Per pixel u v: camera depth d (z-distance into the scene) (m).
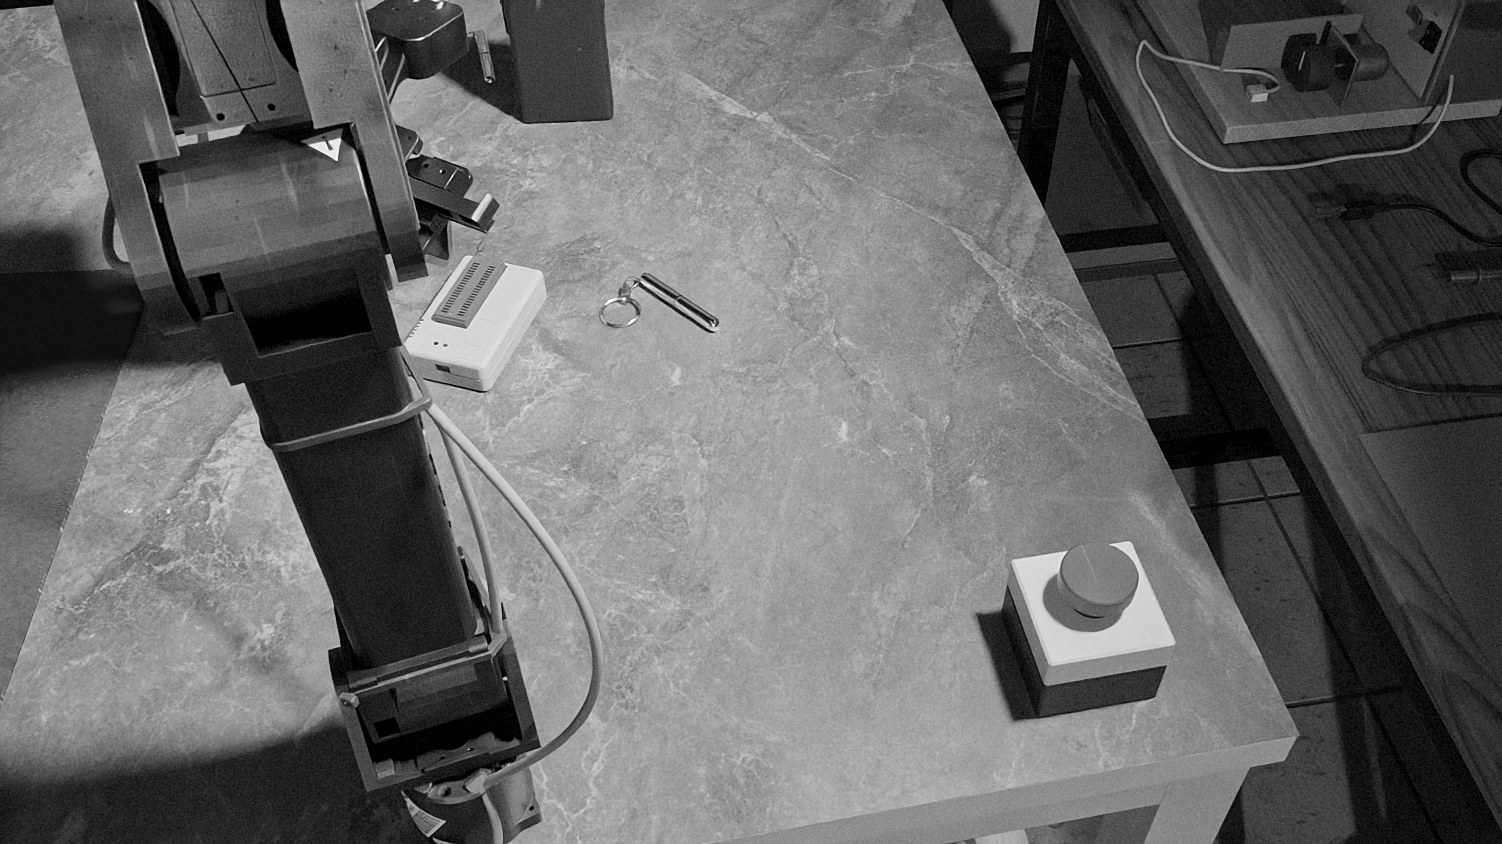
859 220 1.038
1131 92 1.166
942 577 0.825
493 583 0.598
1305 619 1.745
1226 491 1.881
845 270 1.002
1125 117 1.159
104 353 0.935
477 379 0.910
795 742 0.752
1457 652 0.805
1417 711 0.835
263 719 0.759
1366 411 0.929
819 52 1.183
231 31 0.455
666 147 1.095
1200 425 1.959
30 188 1.055
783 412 0.911
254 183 0.441
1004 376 0.934
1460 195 1.080
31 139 1.095
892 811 0.729
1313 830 1.559
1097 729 0.759
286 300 0.458
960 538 0.844
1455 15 1.064
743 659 0.786
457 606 0.605
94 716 0.759
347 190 0.447
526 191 1.058
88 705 0.764
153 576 0.821
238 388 0.921
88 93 0.427
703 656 0.787
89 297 0.971
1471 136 1.130
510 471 0.876
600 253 1.012
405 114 1.120
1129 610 0.745
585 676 0.778
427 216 0.789
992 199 1.056
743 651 0.790
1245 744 0.753
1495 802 0.756
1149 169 1.122
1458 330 0.981
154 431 0.895
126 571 0.823
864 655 0.789
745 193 1.058
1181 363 2.039
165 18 0.446
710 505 0.859
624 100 1.135
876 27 1.208
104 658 0.783
